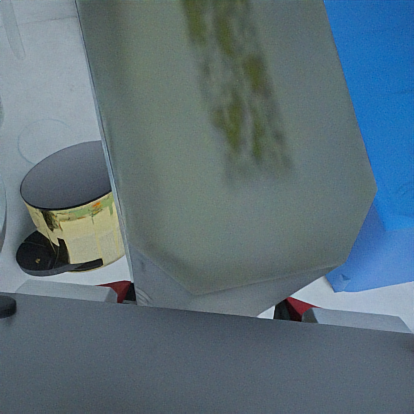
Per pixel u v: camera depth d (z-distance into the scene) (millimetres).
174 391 71
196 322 92
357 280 514
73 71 659
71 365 75
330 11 567
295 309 127
